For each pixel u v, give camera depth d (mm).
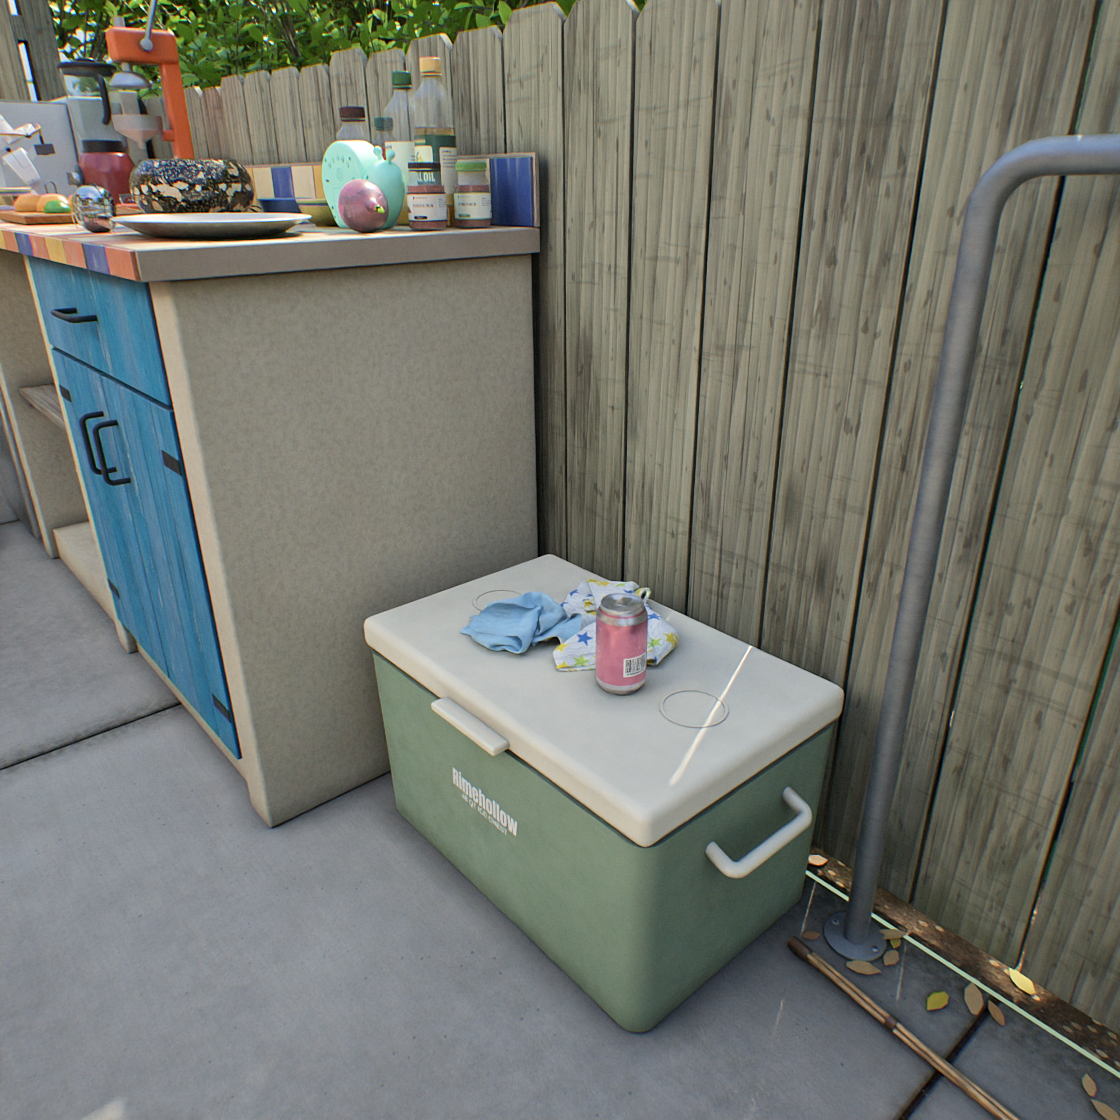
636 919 971
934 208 920
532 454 1526
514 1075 1012
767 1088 995
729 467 1233
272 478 1217
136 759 1576
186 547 1297
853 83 949
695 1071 1014
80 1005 1104
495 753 1048
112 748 1607
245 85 2035
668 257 1213
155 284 1087
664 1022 1074
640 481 1382
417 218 1283
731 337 1168
